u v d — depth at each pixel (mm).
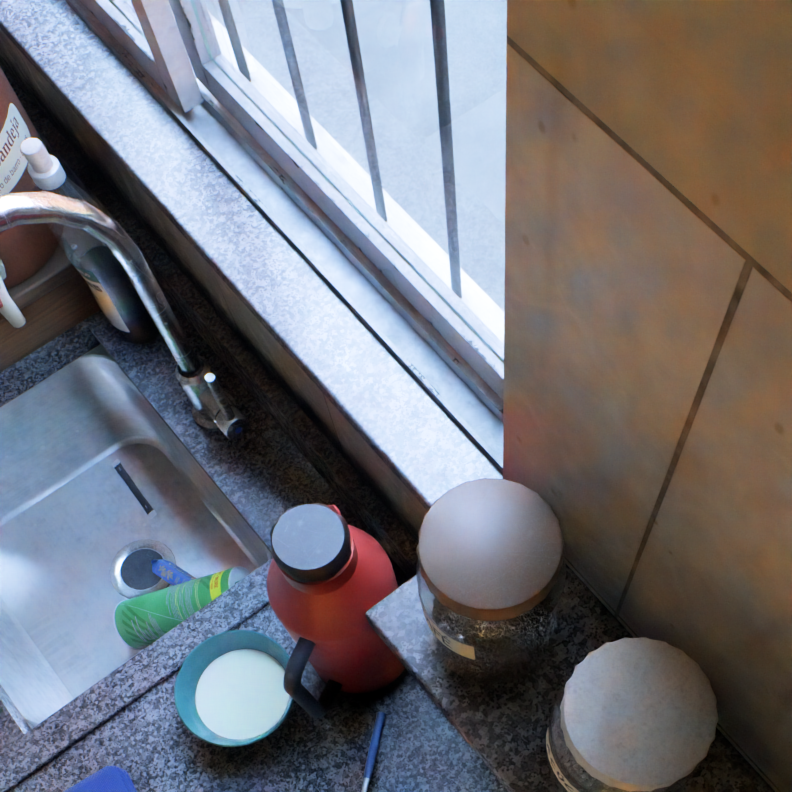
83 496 1148
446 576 401
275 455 959
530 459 494
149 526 1135
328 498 944
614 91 255
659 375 332
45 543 1129
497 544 405
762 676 430
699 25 216
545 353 396
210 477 966
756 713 466
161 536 1131
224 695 851
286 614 693
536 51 271
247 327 893
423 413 677
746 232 248
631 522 438
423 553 404
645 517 421
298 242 716
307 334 698
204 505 1143
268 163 739
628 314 322
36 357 996
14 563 1121
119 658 1084
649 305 308
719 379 303
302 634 700
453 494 413
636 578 480
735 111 224
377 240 679
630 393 358
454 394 689
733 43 212
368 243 686
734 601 402
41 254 917
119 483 1153
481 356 649
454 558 403
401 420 675
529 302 378
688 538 399
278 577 679
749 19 204
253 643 855
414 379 686
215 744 812
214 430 967
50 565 1120
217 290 895
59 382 1041
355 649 734
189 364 879
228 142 761
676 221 269
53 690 1049
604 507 453
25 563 1121
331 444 884
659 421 353
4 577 1116
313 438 885
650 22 228
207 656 852
